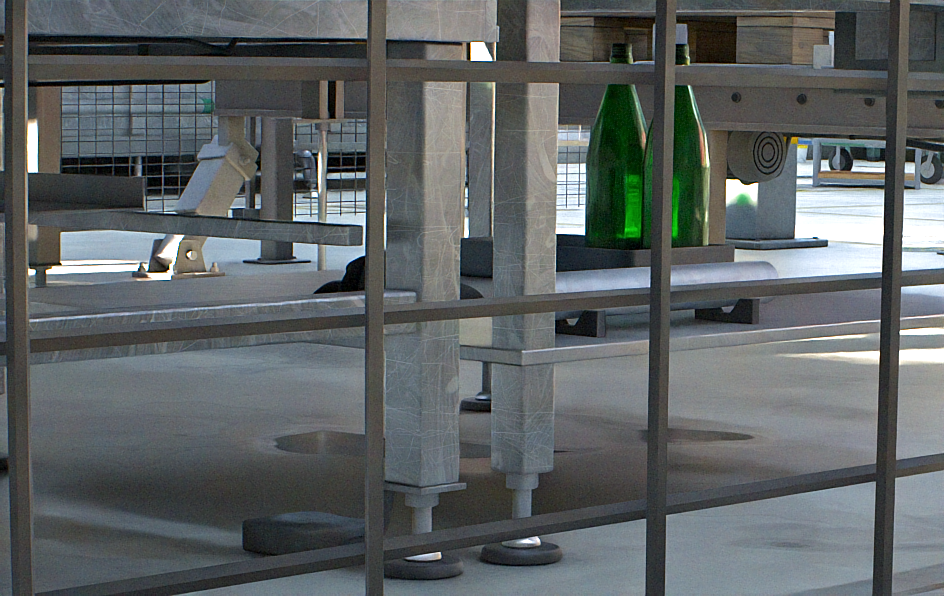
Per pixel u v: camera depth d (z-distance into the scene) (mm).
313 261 6785
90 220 2688
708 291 367
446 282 2498
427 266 2476
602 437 3557
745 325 2897
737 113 5317
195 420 3638
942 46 3335
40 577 2485
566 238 3680
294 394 3957
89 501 2933
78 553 2614
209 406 3794
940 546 2779
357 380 4155
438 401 2510
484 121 3739
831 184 12718
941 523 2925
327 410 3777
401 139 2468
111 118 10066
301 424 3620
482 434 3559
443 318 330
